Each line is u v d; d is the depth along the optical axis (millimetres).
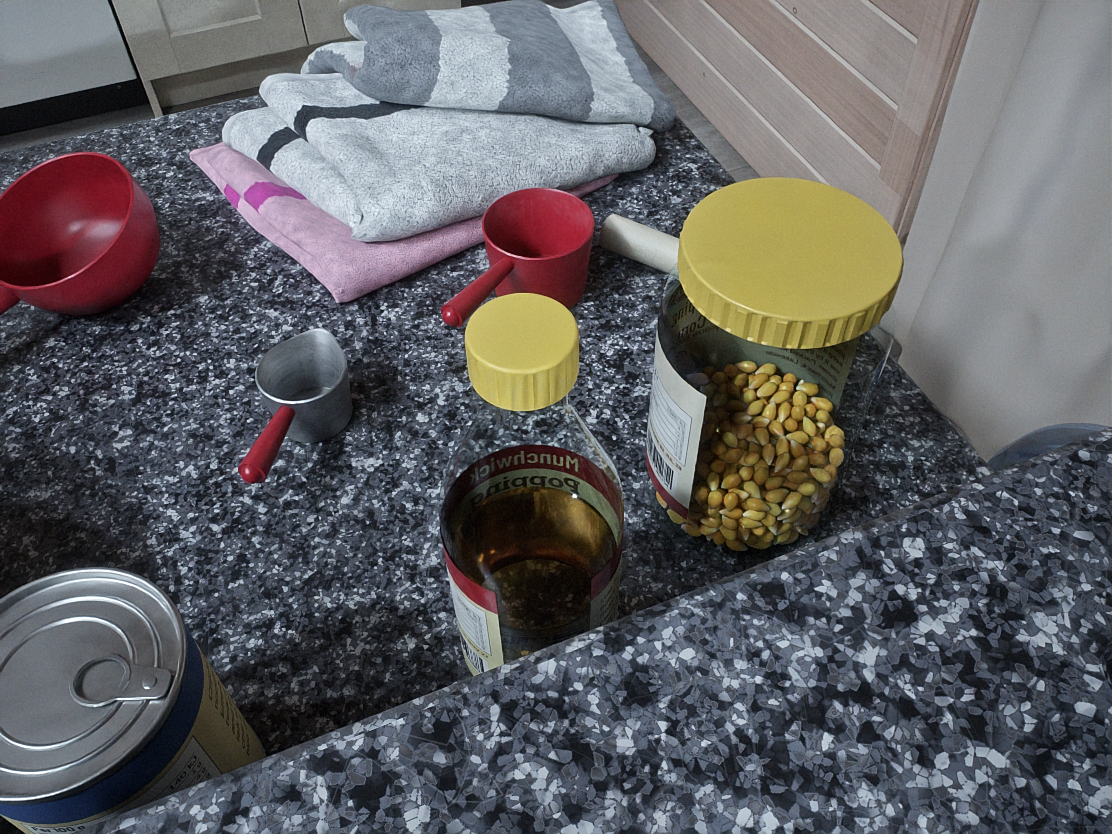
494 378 258
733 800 186
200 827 184
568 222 561
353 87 625
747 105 2075
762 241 361
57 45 2089
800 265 352
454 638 425
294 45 2270
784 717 196
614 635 208
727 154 2176
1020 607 211
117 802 294
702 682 201
